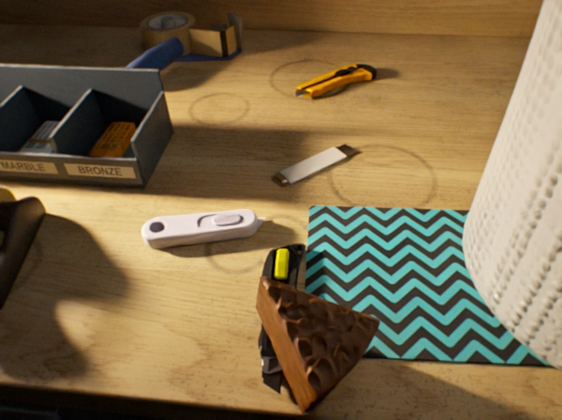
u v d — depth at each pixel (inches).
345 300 18.57
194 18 34.92
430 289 18.88
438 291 18.80
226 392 16.01
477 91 30.37
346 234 21.19
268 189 23.69
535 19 35.09
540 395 15.71
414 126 27.56
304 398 14.58
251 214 21.38
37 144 25.57
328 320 14.64
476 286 18.40
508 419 15.16
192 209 22.71
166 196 23.44
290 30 37.82
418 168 24.69
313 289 19.00
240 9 37.08
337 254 20.33
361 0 35.57
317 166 24.73
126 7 37.99
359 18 36.52
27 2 38.61
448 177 24.11
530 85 13.89
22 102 26.21
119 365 16.81
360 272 19.59
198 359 16.93
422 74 32.17
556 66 12.47
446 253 20.25
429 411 15.40
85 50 36.00
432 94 30.19
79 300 18.92
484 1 34.63
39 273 19.98
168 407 16.09
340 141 26.59
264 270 19.13
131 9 38.06
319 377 13.61
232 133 27.38
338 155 25.40
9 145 25.40
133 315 18.35
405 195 23.16
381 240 20.88
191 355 17.05
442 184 23.71
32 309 18.64
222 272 19.84
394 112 28.71
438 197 23.01
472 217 18.87
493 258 16.89
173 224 21.00
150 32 33.26
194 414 16.26
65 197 23.53
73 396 16.38
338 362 13.99
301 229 21.59
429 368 16.51
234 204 22.92
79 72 25.19
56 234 21.65
